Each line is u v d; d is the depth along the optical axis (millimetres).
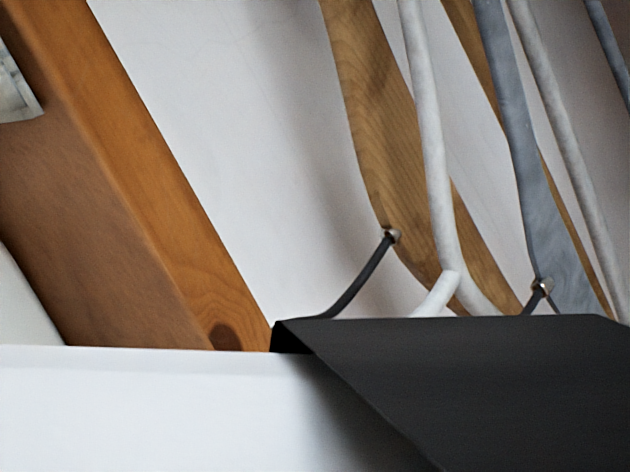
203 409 66
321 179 744
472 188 827
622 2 925
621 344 66
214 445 63
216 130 695
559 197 755
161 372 69
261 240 718
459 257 637
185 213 438
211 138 693
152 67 667
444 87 806
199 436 63
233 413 65
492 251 842
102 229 437
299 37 729
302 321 74
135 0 658
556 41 877
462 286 642
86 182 426
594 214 714
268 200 720
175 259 436
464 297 646
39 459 61
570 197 893
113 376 68
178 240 437
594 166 909
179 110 679
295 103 729
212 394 67
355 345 67
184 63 680
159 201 431
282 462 61
